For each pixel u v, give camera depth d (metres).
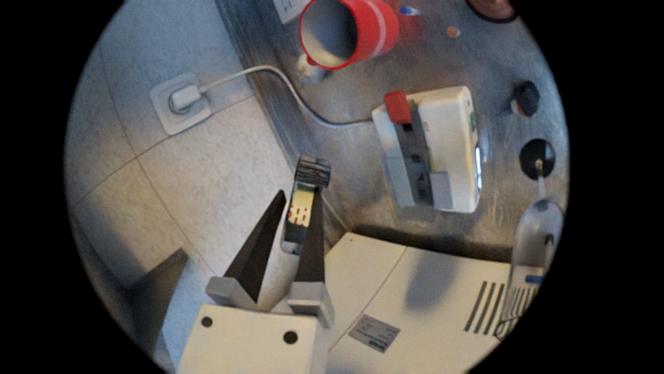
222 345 0.072
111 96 0.229
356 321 0.303
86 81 0.191
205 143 0.338
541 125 0.163
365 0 0.194
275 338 0.074
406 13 0.181
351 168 0.429
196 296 0.316
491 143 0.225
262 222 0.153
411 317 0.269
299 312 0.094
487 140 0.228
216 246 0.348
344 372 0.226
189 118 0.311
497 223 0.263
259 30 0.371
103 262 0.210
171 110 0.296
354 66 0.307
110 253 0.226
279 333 0.076
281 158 0.435
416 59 0.242
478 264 0.287
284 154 0.428
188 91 0.282
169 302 0.208
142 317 0.186
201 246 0.331
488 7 0.118
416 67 0.247
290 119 0.423
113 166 0.240
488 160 0.238
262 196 0.408
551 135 0.156
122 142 0.249
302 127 0.442
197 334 0.076
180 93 0.275
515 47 0.147
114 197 0.240
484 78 0.195
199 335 0.076
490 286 0.240
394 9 0.221
